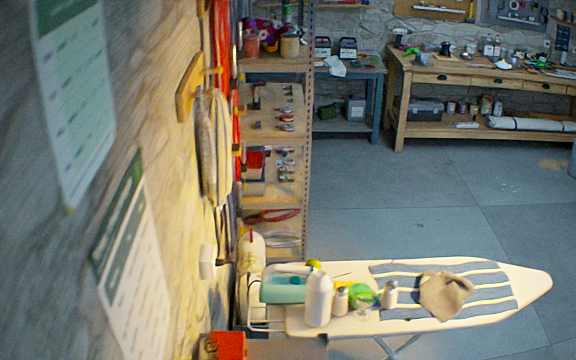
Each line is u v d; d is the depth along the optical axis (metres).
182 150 1.218
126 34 0.702
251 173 2.772
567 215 3.540
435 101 4.489
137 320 0.748
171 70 1.062
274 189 2.913
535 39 4.442
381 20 4.380
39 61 0.405
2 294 0.332
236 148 1.855
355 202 3.728
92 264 0.561
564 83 4.001
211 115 1.376
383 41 4.496
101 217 0.609
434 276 1.689
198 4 1.370
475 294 1.637
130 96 0.744
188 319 1.245
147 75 0.848
